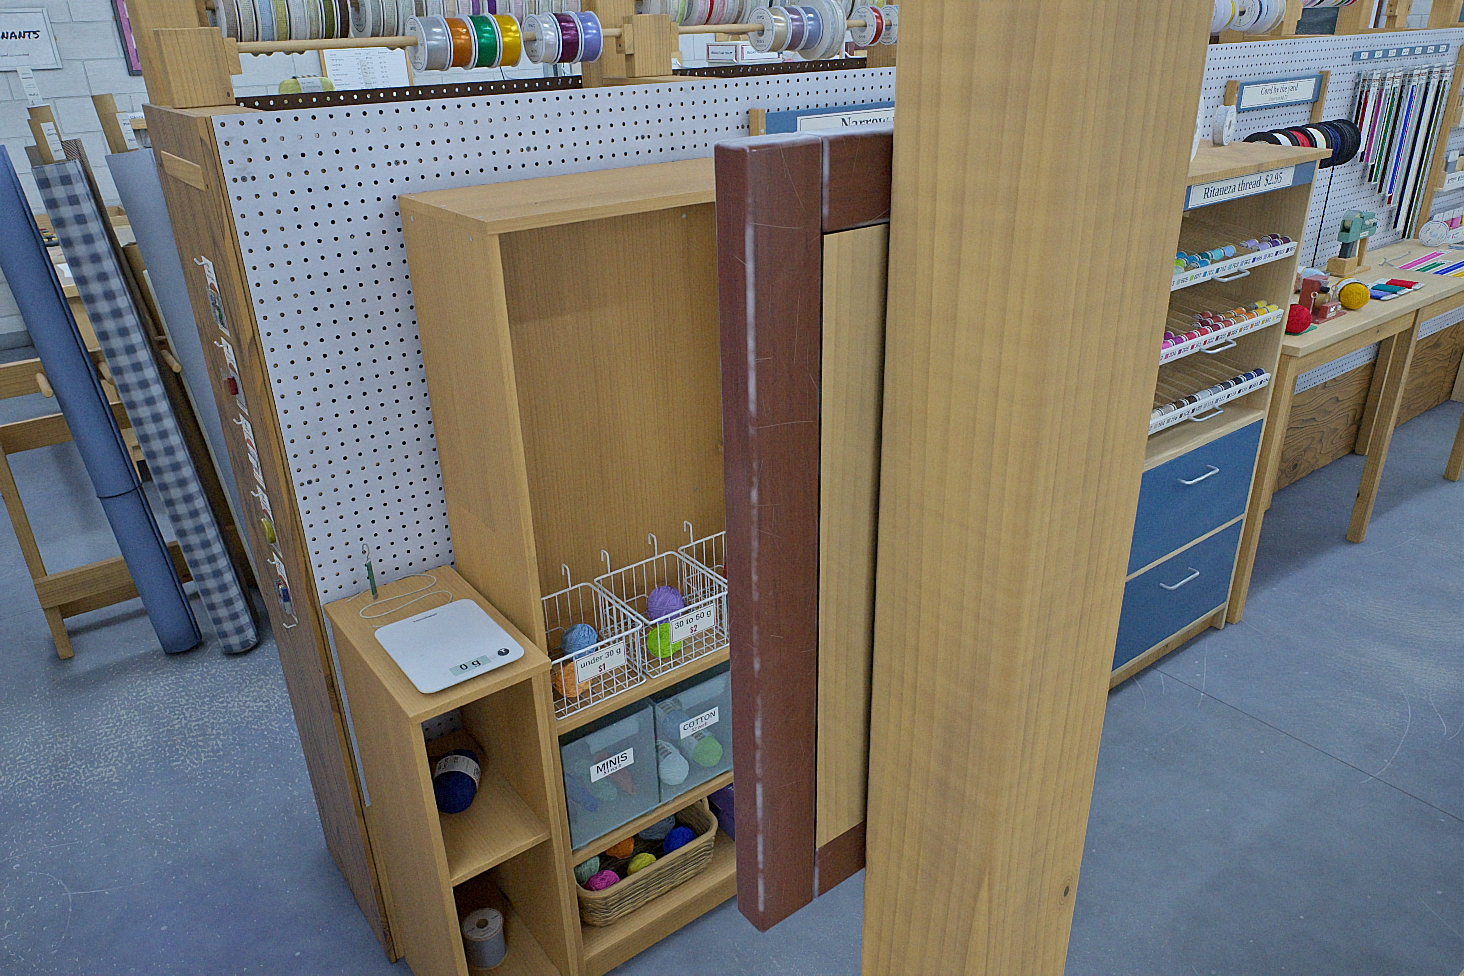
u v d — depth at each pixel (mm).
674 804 2020
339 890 2312
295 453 1662
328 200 1568
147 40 1632
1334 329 2947
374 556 1804
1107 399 441
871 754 570
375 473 1756
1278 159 2436
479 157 1688
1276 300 2765
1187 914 2188
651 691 1876
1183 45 393
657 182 1673
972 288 422
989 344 423
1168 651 3066
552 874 1825
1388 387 3427
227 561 3092
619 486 2066
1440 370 4725
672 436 2107
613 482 2054
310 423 1661
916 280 445
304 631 1856
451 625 1667
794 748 534
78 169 2632
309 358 1633
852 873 606
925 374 457
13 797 2621
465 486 1744
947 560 478
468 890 2146
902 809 560
